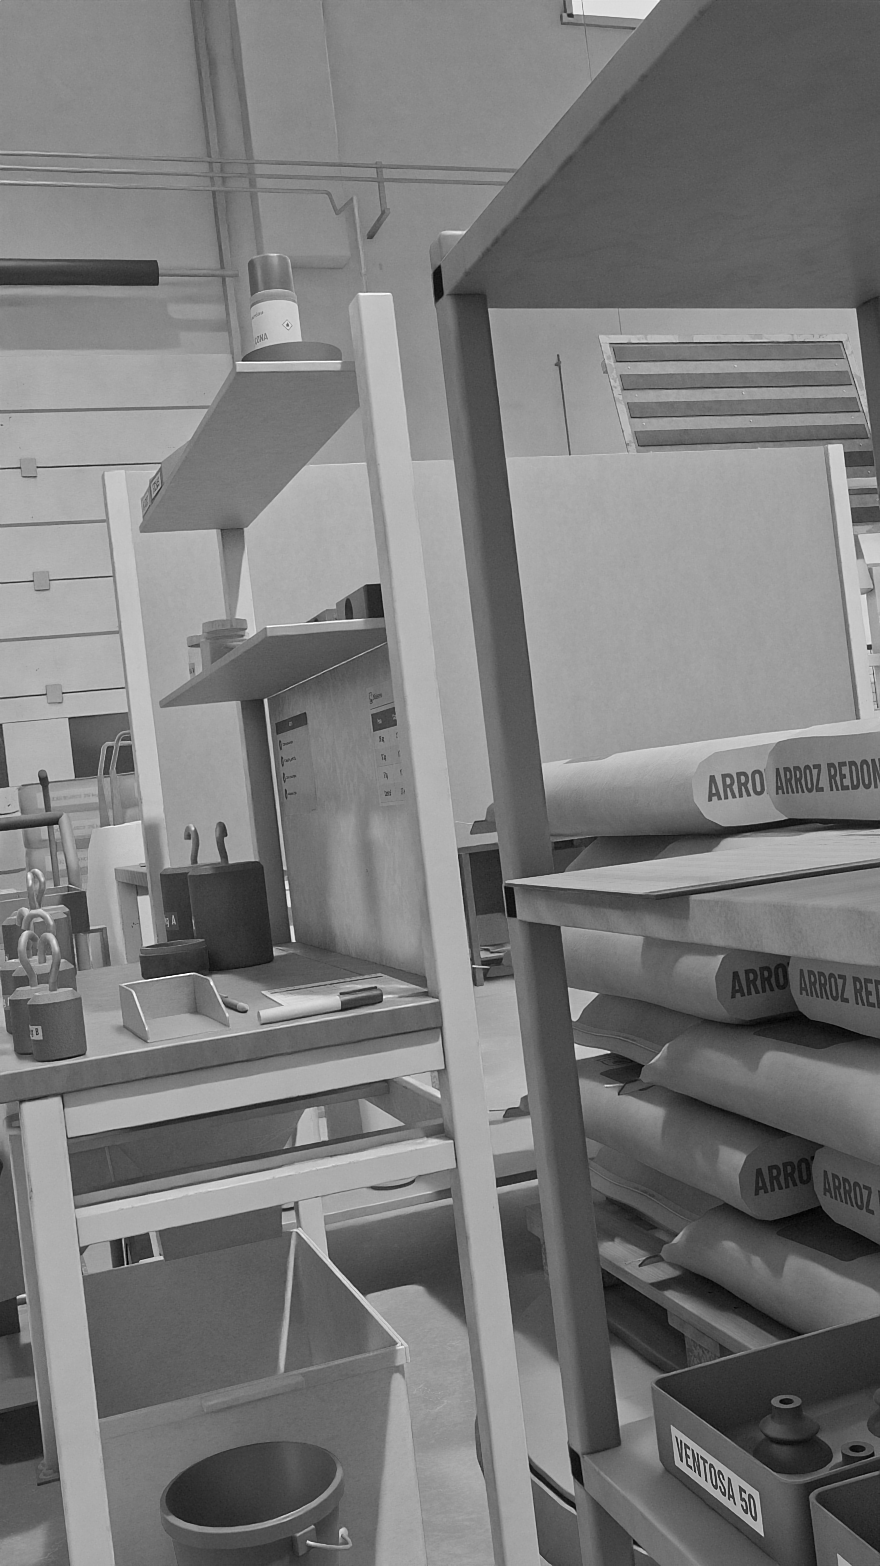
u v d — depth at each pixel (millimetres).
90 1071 1380
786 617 3089
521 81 7775
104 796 4933
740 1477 815
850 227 915
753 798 1886
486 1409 1498
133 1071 1393
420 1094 1656
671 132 746
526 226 850
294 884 2282
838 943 606
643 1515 862
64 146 6964
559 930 956
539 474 2916
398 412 1516
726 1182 1901
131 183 7061
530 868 950
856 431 6090
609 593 2955
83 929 2388
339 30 7450
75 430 6852
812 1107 1687
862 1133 1596
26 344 6861
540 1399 2067
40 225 6909
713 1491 847
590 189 807
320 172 7212
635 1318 2271
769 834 1808
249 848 2687
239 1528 1464
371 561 2792
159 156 6800
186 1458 1655
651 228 877
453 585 2844
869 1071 1614
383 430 1510
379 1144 1513
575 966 2297
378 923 1848
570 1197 949
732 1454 821
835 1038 1765
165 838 2623
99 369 6903
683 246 914
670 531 3008
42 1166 1364
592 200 823
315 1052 1459
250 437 1768
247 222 7242
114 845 4406
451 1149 1501
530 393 7704
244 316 7214
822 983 1781
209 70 7216
